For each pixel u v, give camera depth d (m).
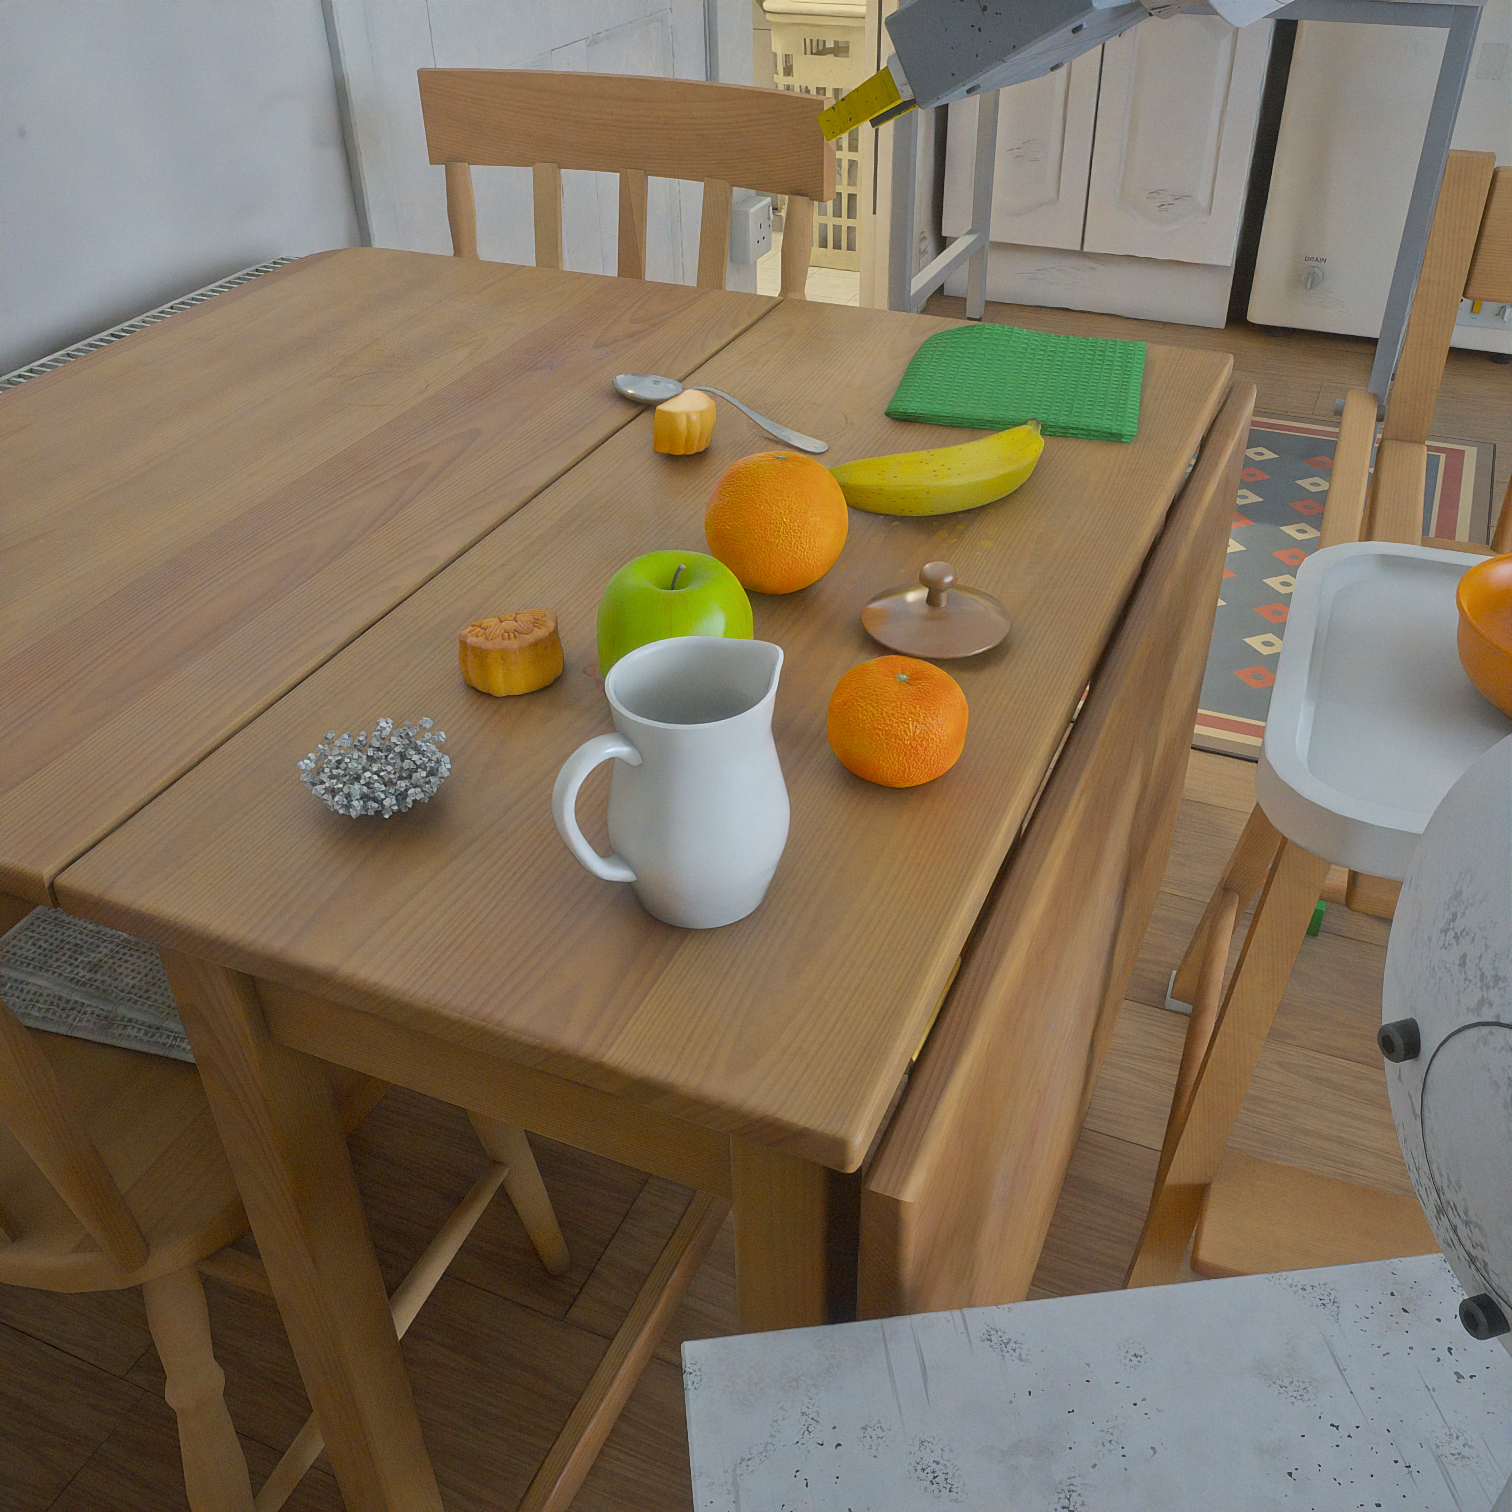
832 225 3.615
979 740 0.690
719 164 1.344
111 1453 1.195
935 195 3.379
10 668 0.755
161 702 0.726
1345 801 0.620
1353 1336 0.505
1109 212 3.204
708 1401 0.489
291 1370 1.253
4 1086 0.676
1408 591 0.789
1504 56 2.774
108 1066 0.934
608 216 2.067
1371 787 0.647
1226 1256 0.945
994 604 0.770
